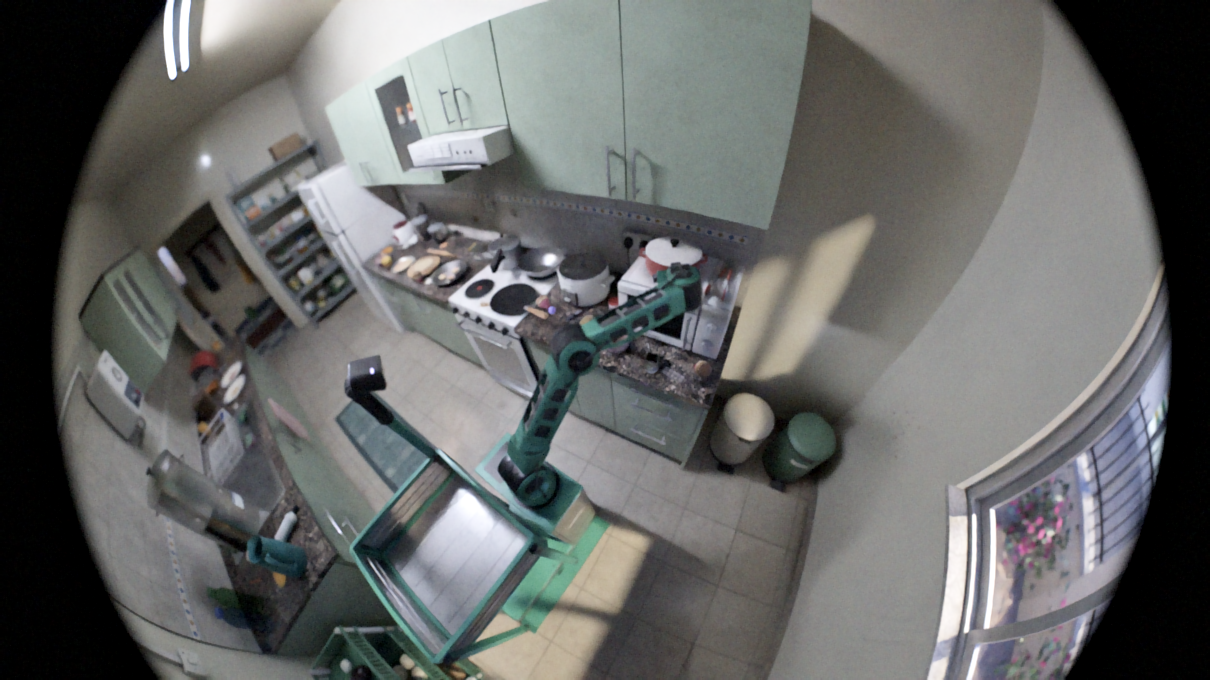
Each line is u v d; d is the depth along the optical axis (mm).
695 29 538
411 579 753
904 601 534
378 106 1152
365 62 1294
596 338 693
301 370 2518
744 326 1538
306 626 594
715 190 834
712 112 679
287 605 569
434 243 2150
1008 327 493
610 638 1196
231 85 944
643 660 1111
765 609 1211
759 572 1347
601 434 1985
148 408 543
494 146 970
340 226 1852
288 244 2502
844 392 1469
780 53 495
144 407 508
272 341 2907
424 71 914
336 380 2403
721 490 1681
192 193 1253
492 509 925
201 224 2108
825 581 1016
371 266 2038
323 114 1872
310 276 2763
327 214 1714
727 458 1712
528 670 1080
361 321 2969
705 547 1475
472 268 1841
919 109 544
